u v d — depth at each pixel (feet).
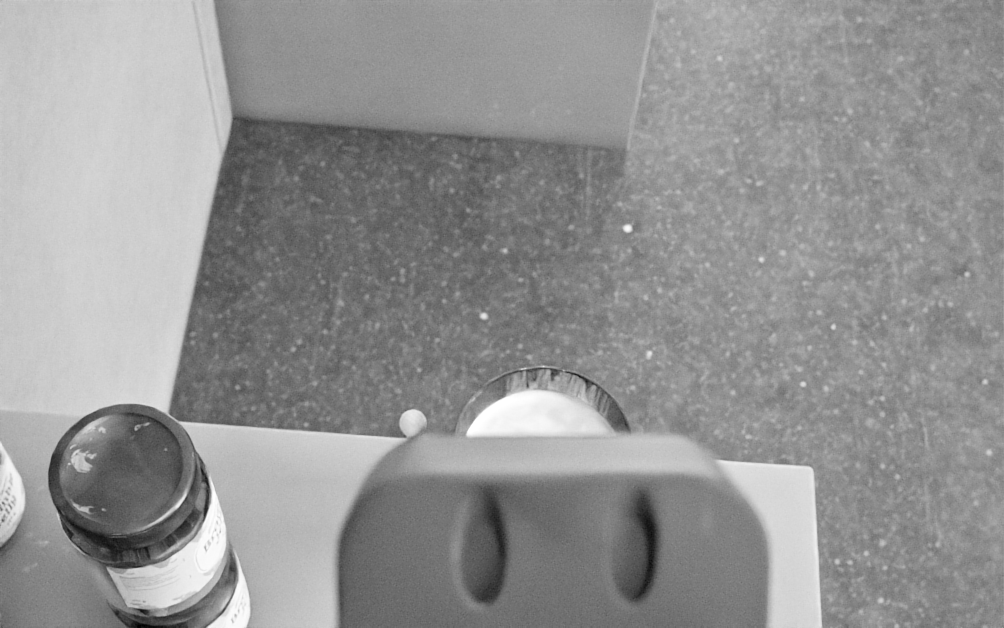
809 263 6.623
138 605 1.902
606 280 6.456
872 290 6.580
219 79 6.355
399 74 6.430
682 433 6.084
